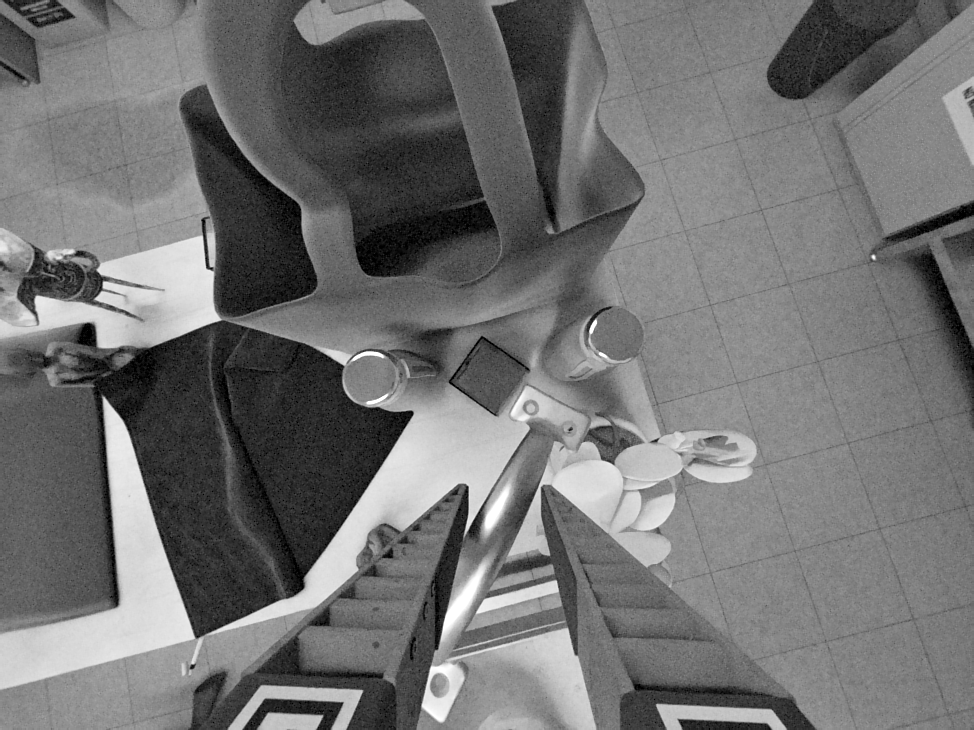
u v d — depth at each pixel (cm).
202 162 29.1
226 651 119.5
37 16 134.9
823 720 110.5
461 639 51.5
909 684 110.6
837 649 112.4
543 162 50.4
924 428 117.9
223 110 21.2
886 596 113.3
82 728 118.9
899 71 106.5
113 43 144.9
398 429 50.7
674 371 123.0
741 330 123.5
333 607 7.5
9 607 49.4
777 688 5.5
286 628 119.5
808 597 114.2
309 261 46.3
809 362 121.5
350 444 50.8
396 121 37.8
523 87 36.8
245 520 48.7
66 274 42.7
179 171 138.0
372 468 50.3
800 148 129.2
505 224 25.5
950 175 101.7
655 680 6.3
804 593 114.4
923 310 121.8
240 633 119.9
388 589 8.4
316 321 31.5
